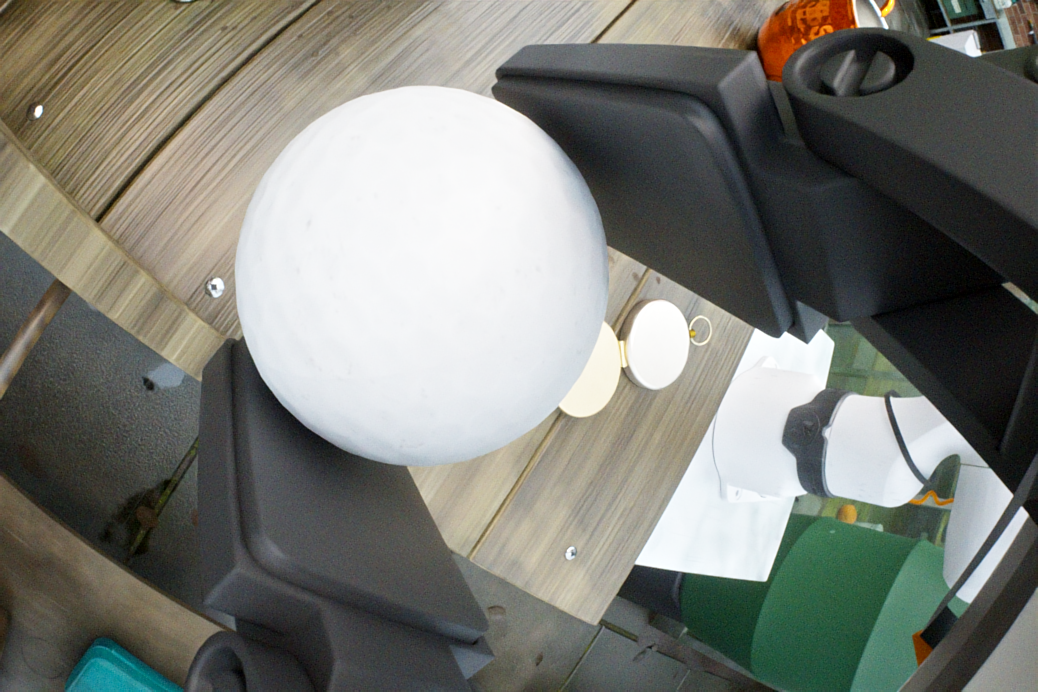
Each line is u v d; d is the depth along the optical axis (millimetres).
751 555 664
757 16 367
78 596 533
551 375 51
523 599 1306
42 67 134
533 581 265
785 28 314
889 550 853
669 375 298
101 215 161
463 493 242
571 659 1405
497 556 253
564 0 263
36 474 709
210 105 177
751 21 361
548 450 267
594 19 275
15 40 124
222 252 184
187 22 166
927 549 817
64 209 104
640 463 301
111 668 496
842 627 793
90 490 775
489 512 250
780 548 1009
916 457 408
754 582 995
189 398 890
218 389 53
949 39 1204
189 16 167
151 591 599
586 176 64
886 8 301
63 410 750
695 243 54
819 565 915
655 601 1284
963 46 1019
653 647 1590
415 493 70
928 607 695
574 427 275
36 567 499
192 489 890
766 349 650
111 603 562
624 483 295
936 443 393
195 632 630
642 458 302
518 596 1297
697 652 1738
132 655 565
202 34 171
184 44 167
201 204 178
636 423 298
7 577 468
